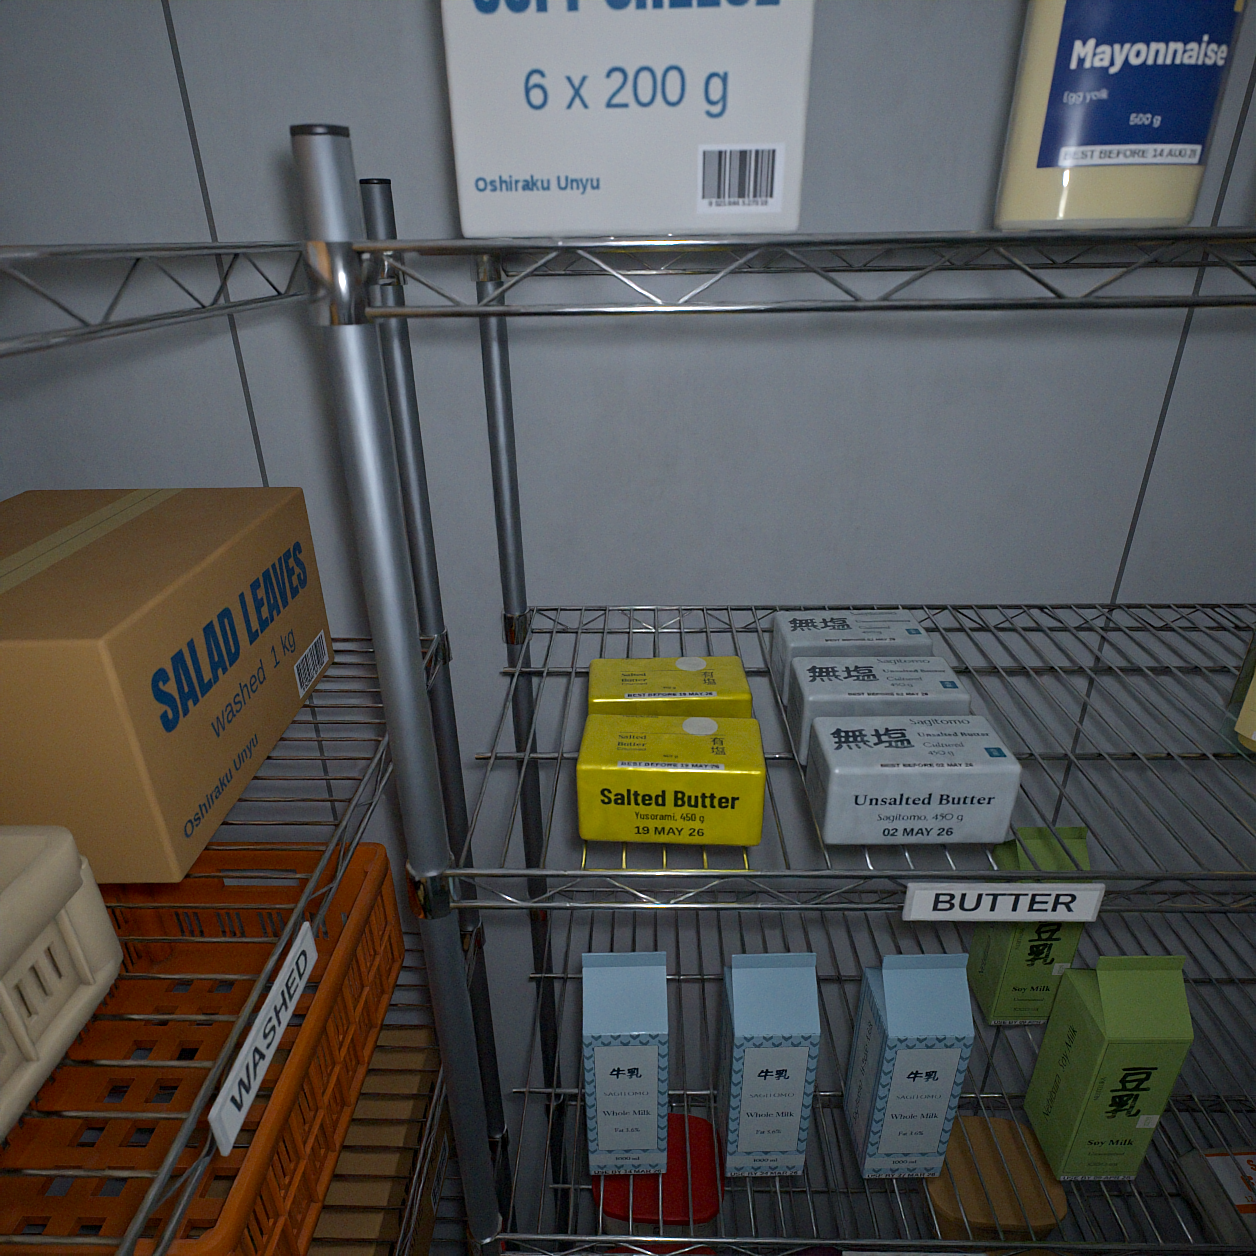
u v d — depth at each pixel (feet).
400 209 2.414
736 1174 2.391
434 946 1.778
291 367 2.617
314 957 1.606
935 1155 2.343
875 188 2.364
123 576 1.699
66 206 2.429
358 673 3.100
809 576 2.890
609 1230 3.398
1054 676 3.043
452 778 2.958
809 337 2.544
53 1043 1.258
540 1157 4.365
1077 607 2.853
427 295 2.515
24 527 2.003
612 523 2.821
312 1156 2.287
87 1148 2.462
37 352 2.613
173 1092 2.664
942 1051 2.151
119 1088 3.375
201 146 2.354
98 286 2.524
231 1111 1.283
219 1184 2.905
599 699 1.926
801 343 2.553
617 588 2.926
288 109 2.310
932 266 1.184
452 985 1.836
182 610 1.681
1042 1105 2.451
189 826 1.698
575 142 1.287
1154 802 3.281
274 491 2.259
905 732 1.770
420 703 1.534
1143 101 1.149
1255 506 2.747
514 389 2.632
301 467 2.758
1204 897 3.489
